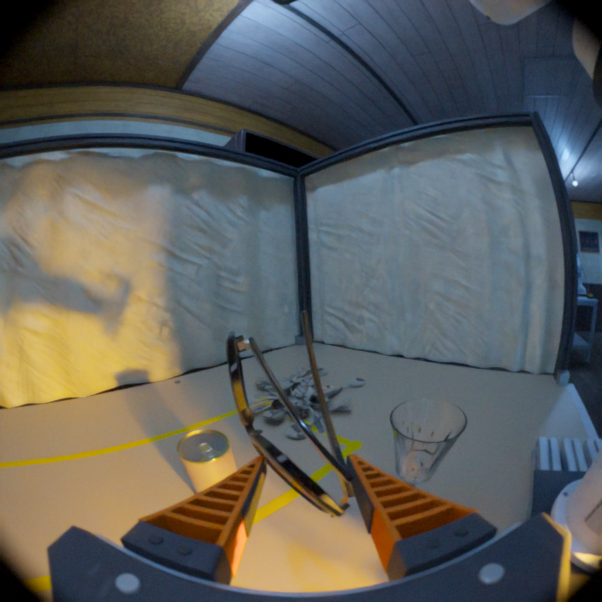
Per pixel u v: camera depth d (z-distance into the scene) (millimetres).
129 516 150
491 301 551
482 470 217
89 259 475
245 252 877
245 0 355
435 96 1130
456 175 571
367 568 119
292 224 1036
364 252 864
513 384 427
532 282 451
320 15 516
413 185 693
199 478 215
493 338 557
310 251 1057
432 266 691
